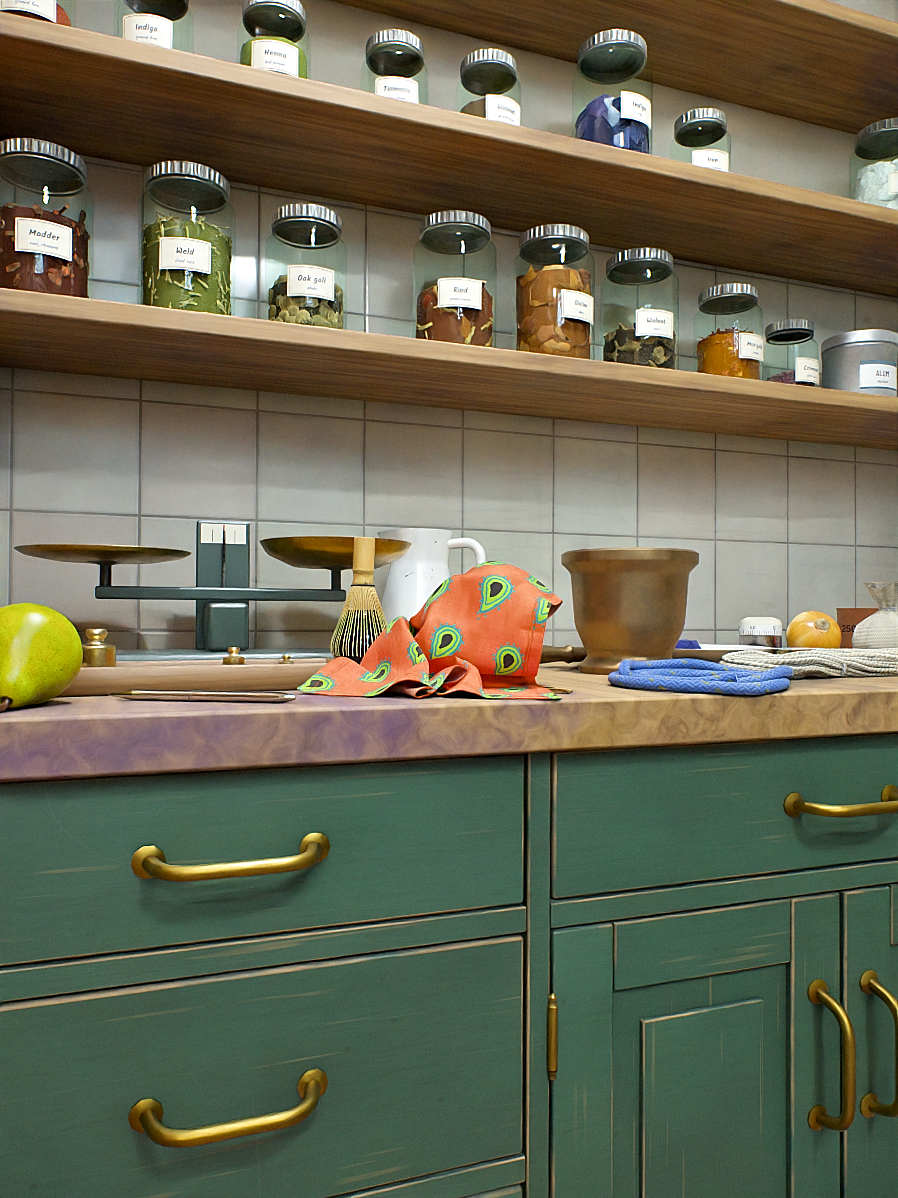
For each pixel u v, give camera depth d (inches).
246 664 30.64
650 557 35.06
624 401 48.24
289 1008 23.68
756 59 52.89
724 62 53.20
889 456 62.02
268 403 46.76
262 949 23.45
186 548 45.20
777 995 29.74
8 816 21.34
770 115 58.68
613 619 35.84
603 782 27.16
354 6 48.48
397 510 49.21
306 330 38.51
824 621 47.60
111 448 43.99
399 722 24.02
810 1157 29.79
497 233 51.56
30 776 20.83
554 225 45.06
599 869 27.08
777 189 47.67
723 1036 28.69
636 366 44.42
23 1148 21.38
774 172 58.74
